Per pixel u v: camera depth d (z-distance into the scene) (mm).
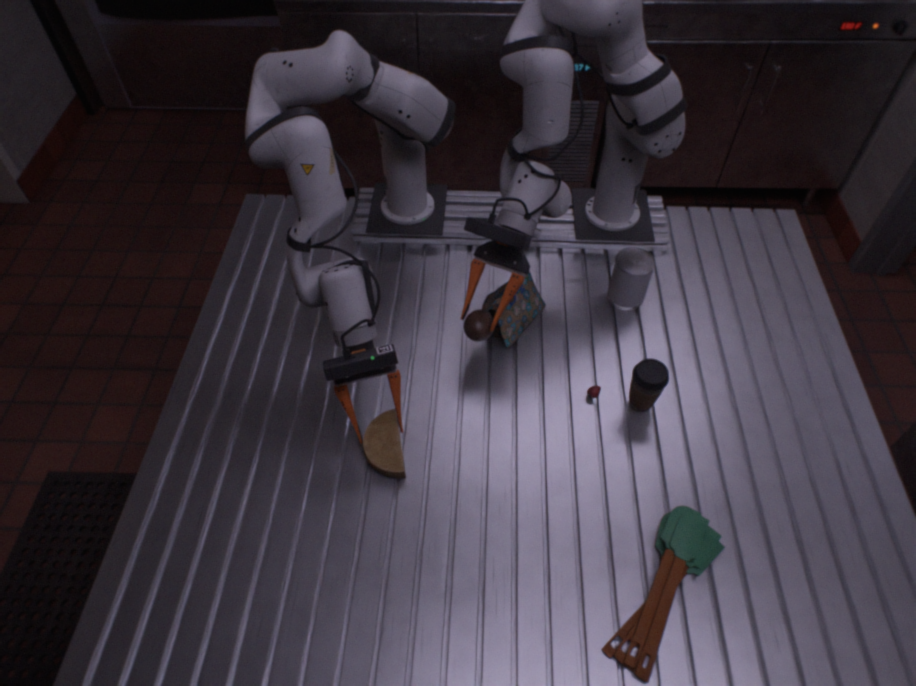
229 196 3048
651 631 1020
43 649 1846
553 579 1092
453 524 1164
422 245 1583
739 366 1355
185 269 2761
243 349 1394
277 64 1099
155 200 3034
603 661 1015
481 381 1338
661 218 1574
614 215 1523
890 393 2351
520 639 1035
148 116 3447
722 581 1088
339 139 2690
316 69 1070
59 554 2019
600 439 1267
